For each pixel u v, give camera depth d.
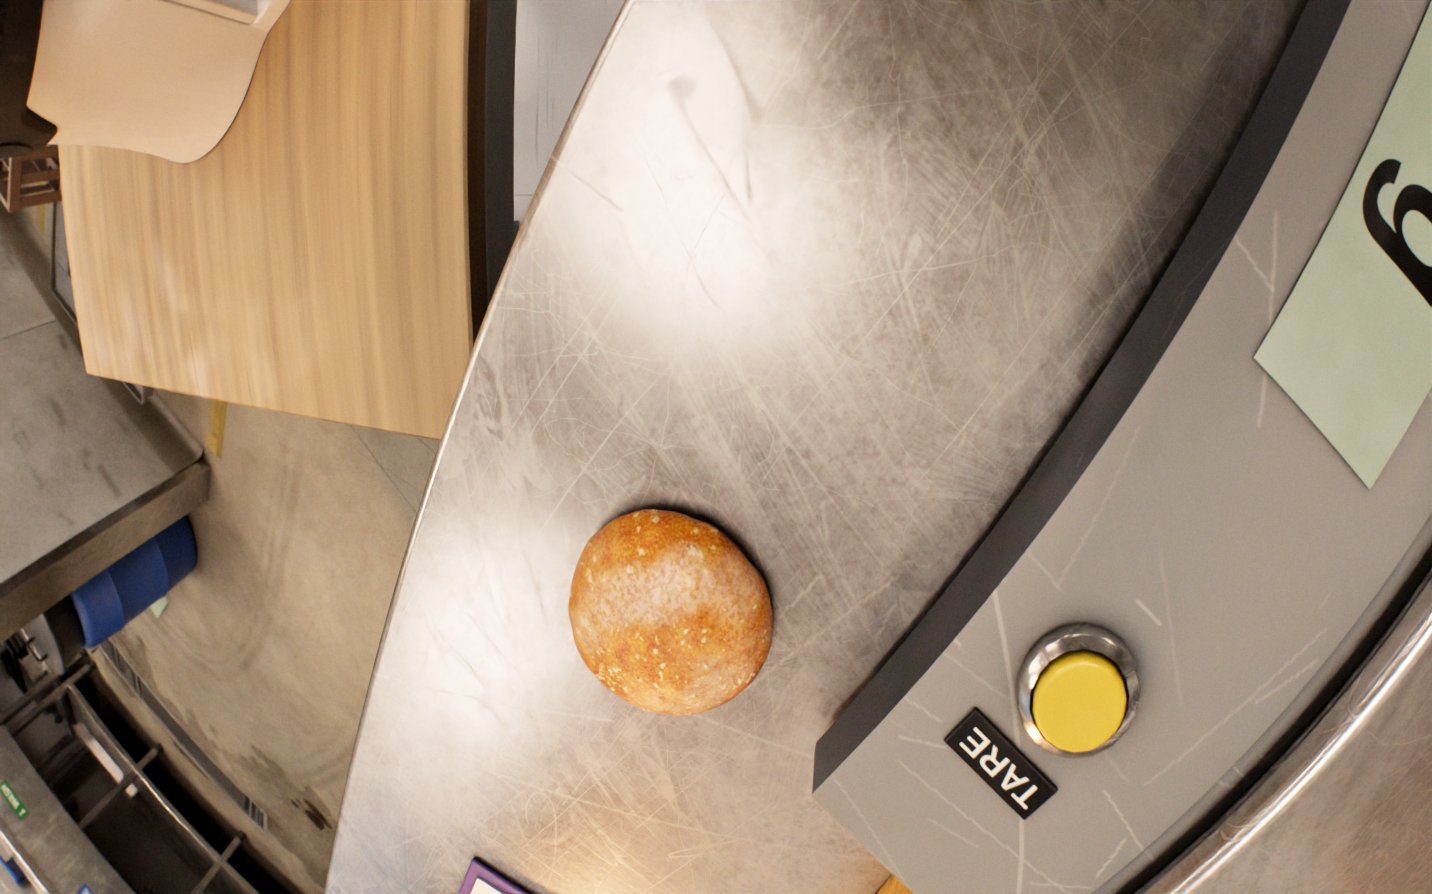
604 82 0.137
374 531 1.365
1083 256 0.130
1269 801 0.097
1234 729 0.107
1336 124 0.086
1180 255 0.118
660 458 0.163
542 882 0.236
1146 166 0.121
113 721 2.305
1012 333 0.138
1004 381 0.142
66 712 2.042
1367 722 0.084
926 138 0.129
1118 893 0.124
